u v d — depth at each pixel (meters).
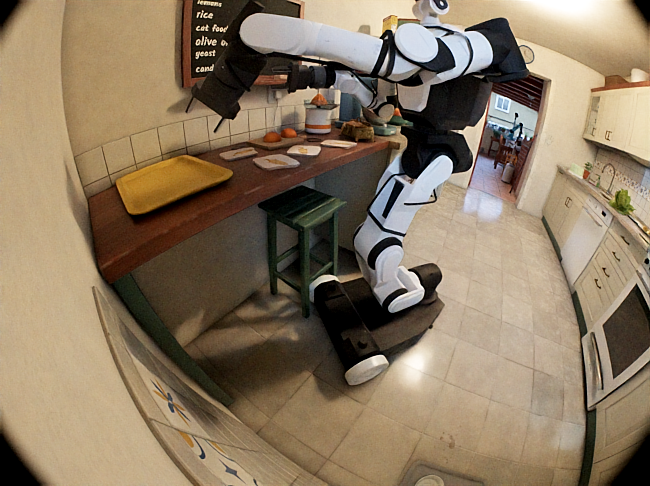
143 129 0.543
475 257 1.737
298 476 0.341
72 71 0.255
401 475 0.527
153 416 0.098
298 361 1.005
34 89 0.074
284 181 0.564
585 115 1.464
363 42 0.292
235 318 1.184
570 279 1.368
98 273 0.247
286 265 1.565
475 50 0.286
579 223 1.357
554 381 0.712
